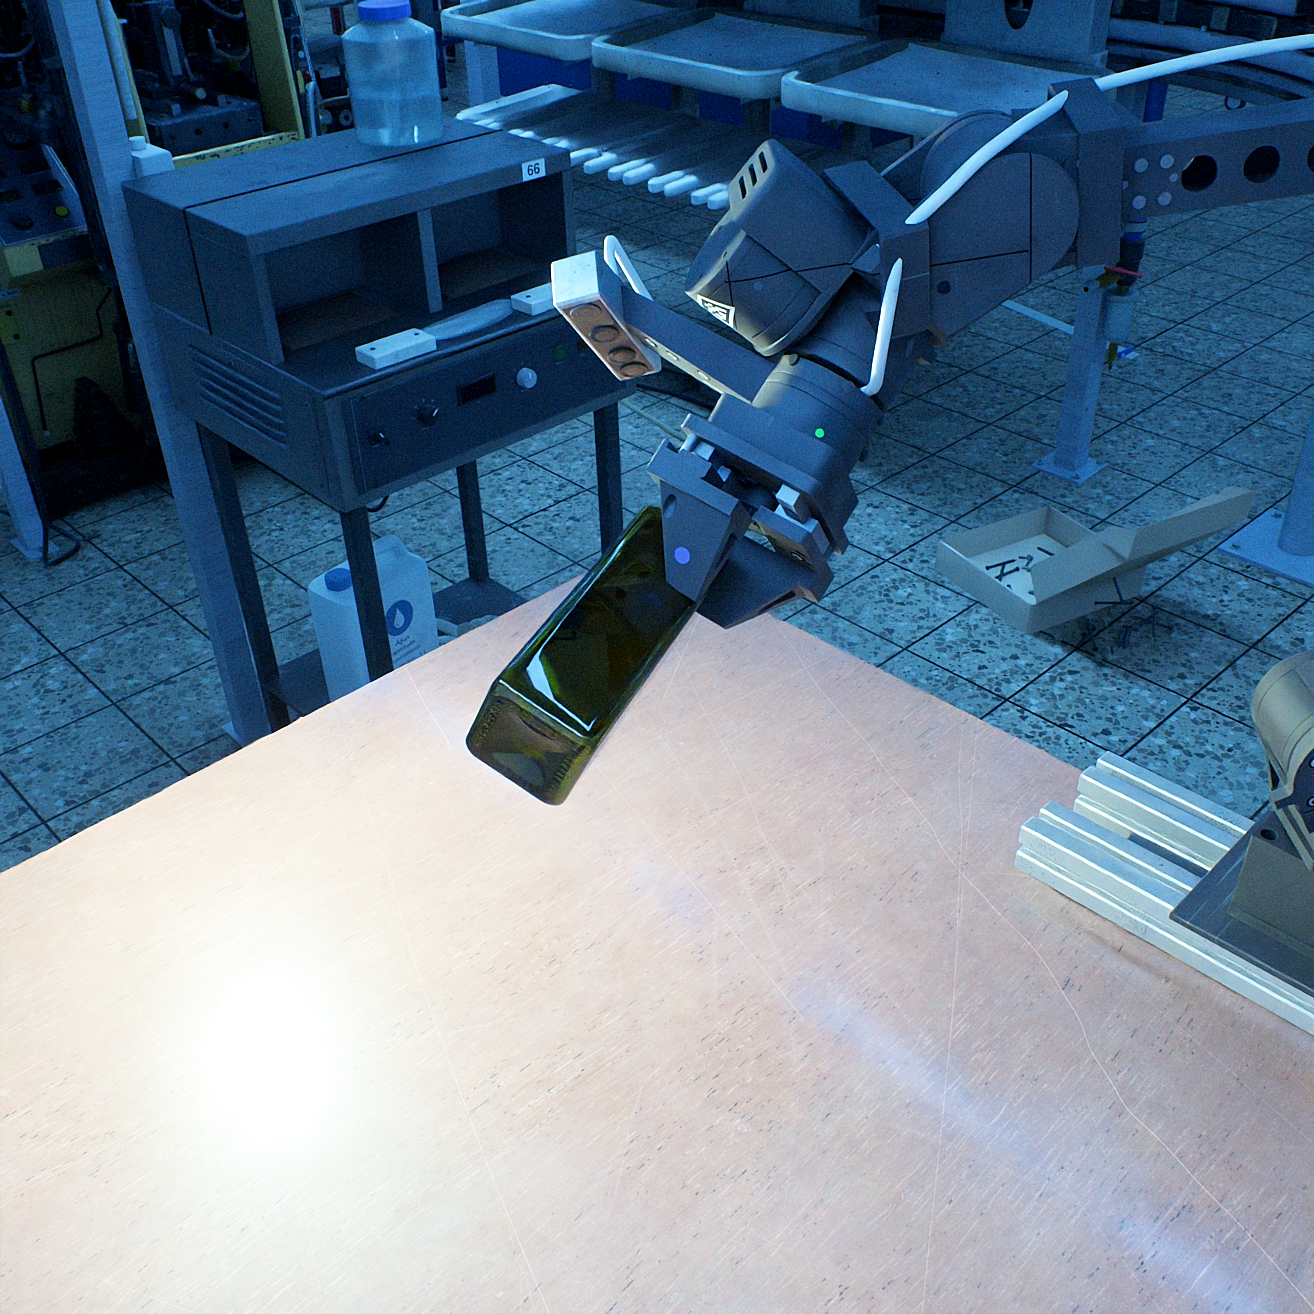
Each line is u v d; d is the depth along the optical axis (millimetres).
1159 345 4082
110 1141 806
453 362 1906
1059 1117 805
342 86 3807
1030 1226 747
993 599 2903
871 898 956
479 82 4479
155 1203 772
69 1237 755
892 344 623
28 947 936
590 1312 713
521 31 3372
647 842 1008
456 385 1926
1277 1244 735
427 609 2353
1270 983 863
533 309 1983
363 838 1019
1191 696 2654
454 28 3557
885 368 625
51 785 2514
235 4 3223
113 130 1969
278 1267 738
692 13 3407
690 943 925
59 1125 816
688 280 632
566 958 916
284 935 940
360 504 1896
